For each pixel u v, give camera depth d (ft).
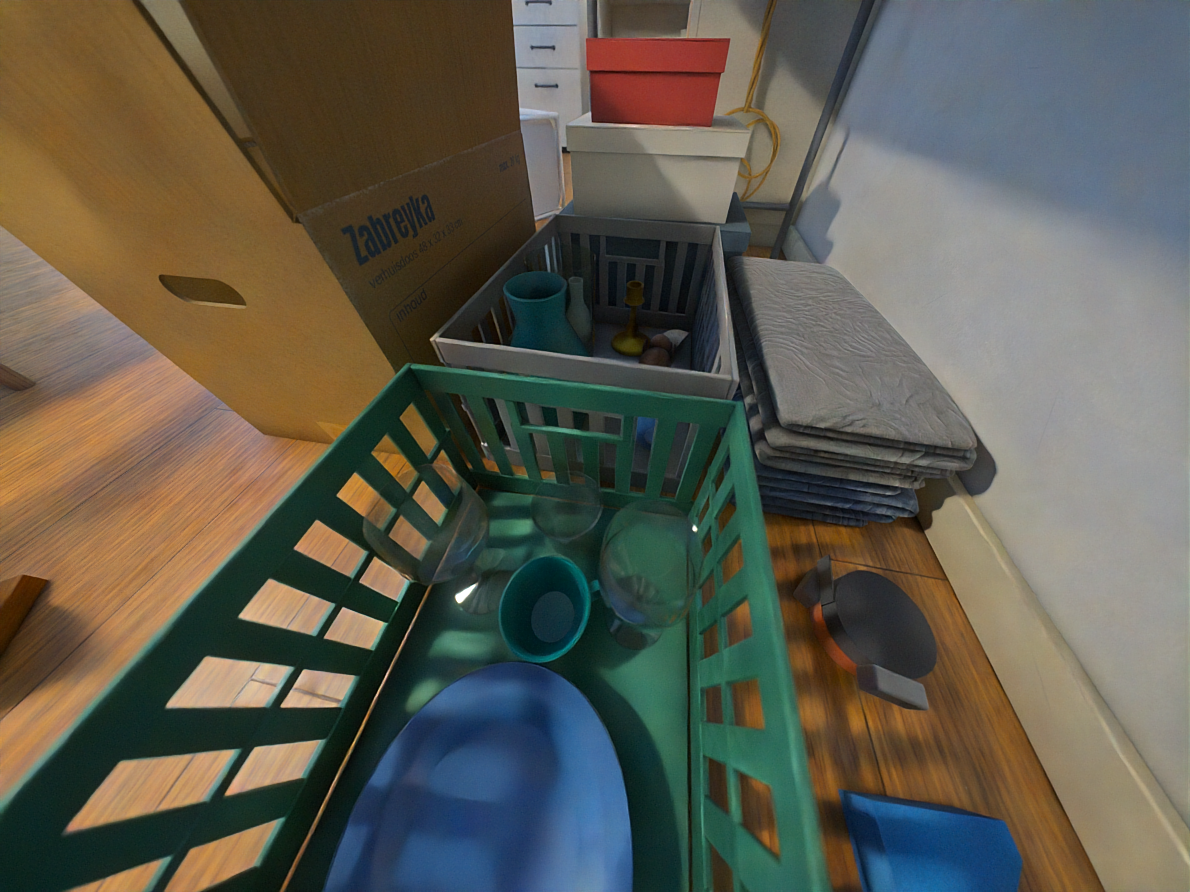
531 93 6.332
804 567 1.241
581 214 2.110
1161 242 0.827
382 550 0.925
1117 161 0.929
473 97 1.359
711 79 1.635
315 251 0.835
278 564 0.648
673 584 1.178
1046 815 0.832
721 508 0.900
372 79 0.898
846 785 0.864
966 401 1.277
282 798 0.717
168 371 1.984
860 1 2.247
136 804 0.830
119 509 1.373
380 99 0.934
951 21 1.602
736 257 1.908
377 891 0.681
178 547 1.268
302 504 0.681
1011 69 1.271
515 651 0.880
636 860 0.767
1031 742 0.914
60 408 1.766
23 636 1.068
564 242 2.025
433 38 1.084
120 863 0.480
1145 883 0.699
